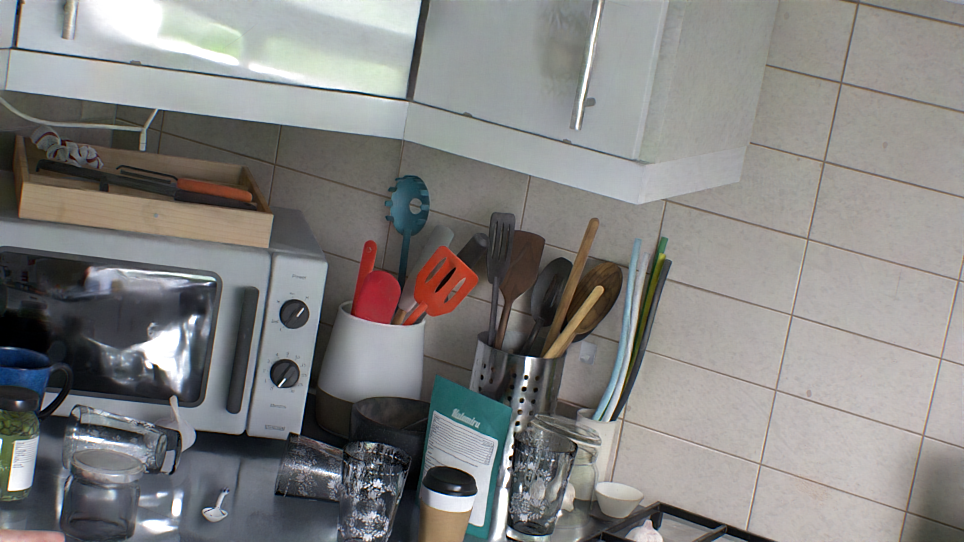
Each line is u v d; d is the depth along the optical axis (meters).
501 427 2.933
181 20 2.836
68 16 2.761
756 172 3.075
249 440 3.179
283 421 3.153
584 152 2.836
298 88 2.899
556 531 3.041
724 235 3.107
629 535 2.968
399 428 3.187
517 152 2.879
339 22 2.888
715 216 3.110
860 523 3.065
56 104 3.421
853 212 3.020
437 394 3.008
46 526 2.749
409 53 2.922
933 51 2.946
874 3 2.975
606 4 2.795
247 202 3.178
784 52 3.038
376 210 3.354
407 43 2.918
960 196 2.953
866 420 3.045
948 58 2.938
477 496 2.960
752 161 3.076
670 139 2.839
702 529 3.153
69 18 2.762
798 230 3.058
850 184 3.017
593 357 3.216
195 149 3.488
